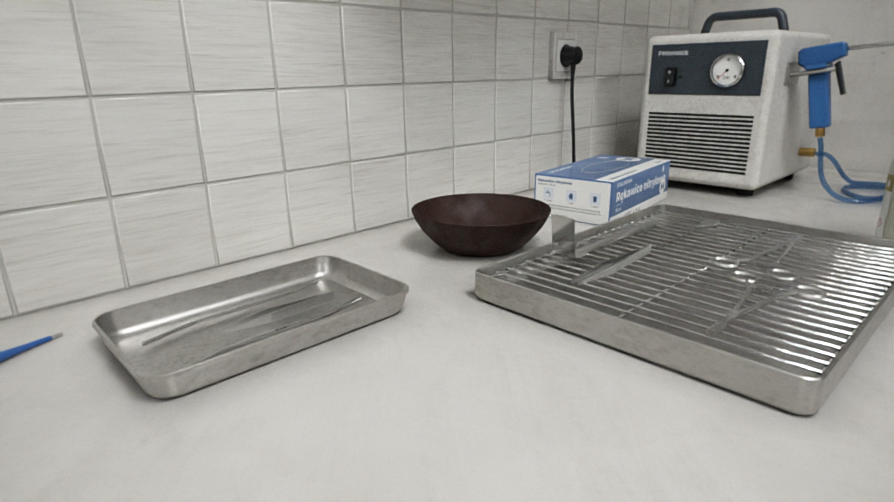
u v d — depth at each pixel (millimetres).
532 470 325
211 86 628
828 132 1219
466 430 362
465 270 650
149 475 327
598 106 1166
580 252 610
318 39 704
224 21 623
